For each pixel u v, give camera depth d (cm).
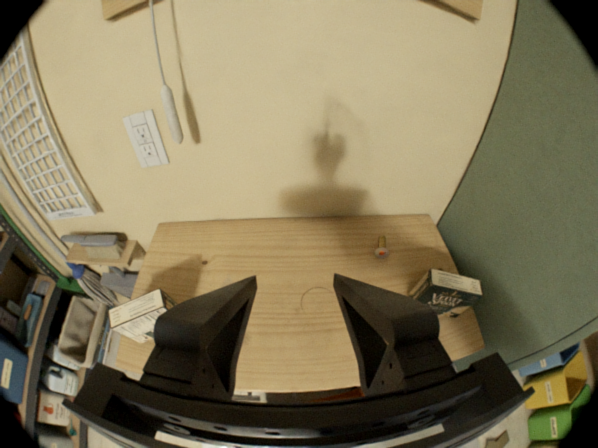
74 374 69.7
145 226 50.8
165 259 42.4
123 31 18.0
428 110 32.1
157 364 5.6
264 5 19.9
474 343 29.5
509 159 27.7
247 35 23.2
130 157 35.6
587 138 10.2
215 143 36.3
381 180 44.2
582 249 13.2
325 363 30.2
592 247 11.3
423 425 5.3
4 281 49.1
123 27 17.5
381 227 48.8
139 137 32.3
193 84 27.8
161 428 5.1
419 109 32.1
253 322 34.7
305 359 30.7
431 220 50.4
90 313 90.3
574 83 9.1
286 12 21.0
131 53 21.3
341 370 29.4
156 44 18.0
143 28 18.8
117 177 38.6
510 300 27.8
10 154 22.1
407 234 47.4
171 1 16.8
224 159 38.9
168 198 44.6
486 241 35.9
